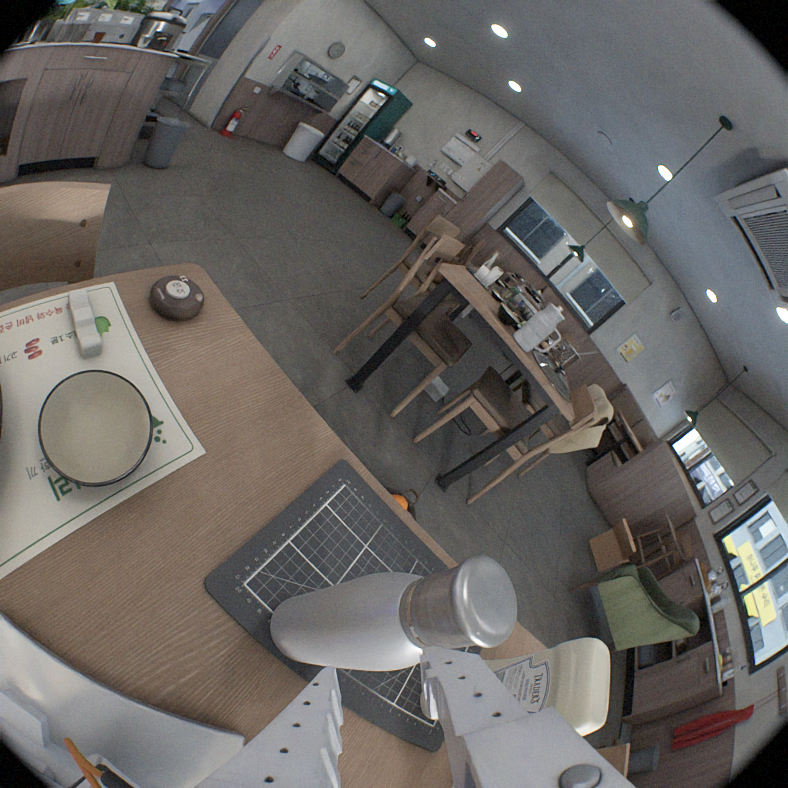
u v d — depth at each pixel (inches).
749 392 101.40
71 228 7.77
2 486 3.60
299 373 55.98
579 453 147.96
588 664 4.71
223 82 96.83
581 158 122.11
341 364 65.25
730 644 38.04
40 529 4.04
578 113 82.55
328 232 106.58
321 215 114.26
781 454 64.63
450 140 162.38
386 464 56.33
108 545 5.27
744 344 85.74
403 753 5.66
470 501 63.70
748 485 77.26
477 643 3.17
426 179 180.28
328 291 79.96
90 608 4.02
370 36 105.93
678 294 134.31
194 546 6.89
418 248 179.52
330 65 116.32
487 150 156.37
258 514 8.70
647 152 66.19
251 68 91.18
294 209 101.85
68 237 7.95
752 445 86.53
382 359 58.19
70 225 7.62
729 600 50.62
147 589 5.36
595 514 115.12
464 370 105.46
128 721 2.56
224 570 6.94
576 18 29.83
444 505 59.30
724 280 76.31
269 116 129.14
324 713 1.99
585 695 4.02
